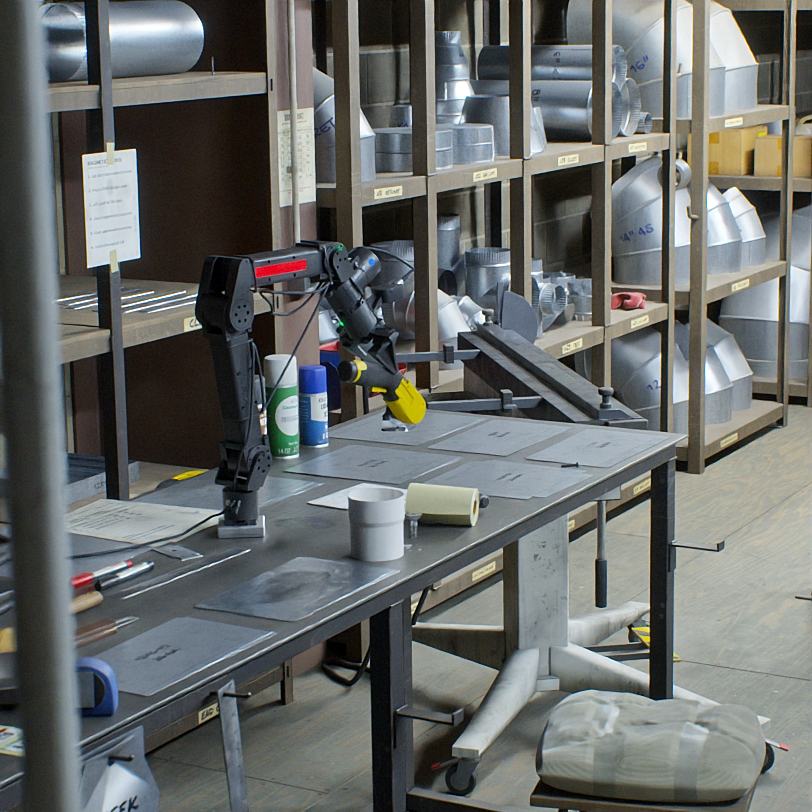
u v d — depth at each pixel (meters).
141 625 3.007
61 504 0.924
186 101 5.526
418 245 5.871
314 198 5.491
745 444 8.371
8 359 0.905
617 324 7.077
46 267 0.901
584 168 8.639
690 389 7.819
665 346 7.540
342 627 3.111
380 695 3.273
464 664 5.691
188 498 3.758
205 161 5.530
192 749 5.082
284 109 5.331
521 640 5.130
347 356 5.562
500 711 4.869
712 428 8.207
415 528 3.460
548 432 4.268
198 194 5.560
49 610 0.926
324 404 4.158
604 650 5.306
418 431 4.297
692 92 7.607
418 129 5.805
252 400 3.453
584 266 8.504
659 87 7.734
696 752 3.318
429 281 5.876
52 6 4.711
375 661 3.266
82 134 5.707
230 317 3.384
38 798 0.943
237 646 2.899
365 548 3.324
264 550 3.402
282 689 5.423
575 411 4.583
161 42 4.870
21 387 0.905
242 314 3.405
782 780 4.822
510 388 5.074
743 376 8.526
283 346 5.234
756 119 8.098
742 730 3.426
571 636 5.370
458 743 4.731
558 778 3.341
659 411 7.992
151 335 4.751
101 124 4.527
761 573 6.527
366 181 5.675
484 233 7.889
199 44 5.005
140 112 5.608
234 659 2.846
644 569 6.593
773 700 5.364
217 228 5.549
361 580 3.214
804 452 8.210
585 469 3.939
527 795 4.757
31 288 0.898
